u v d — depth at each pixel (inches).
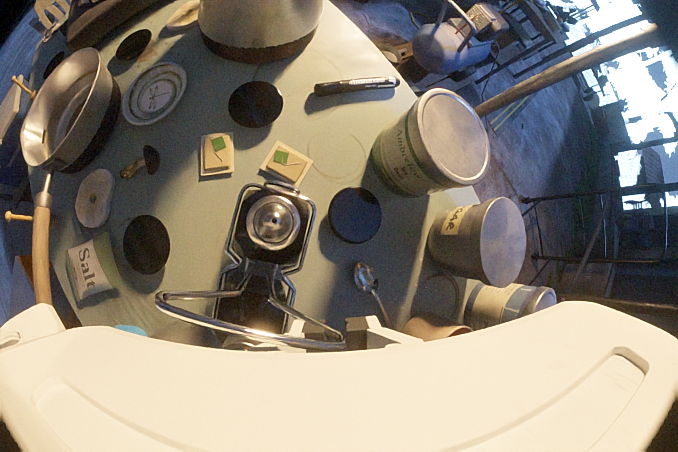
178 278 9.19
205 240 9.61
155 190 8.94
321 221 11.07
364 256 11.61
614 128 105.25
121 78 7.97
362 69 11.92
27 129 3.63
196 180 9.53
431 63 32.76
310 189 10.96
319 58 11.23
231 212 9.97
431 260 12.73
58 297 24.79
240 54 9.09
